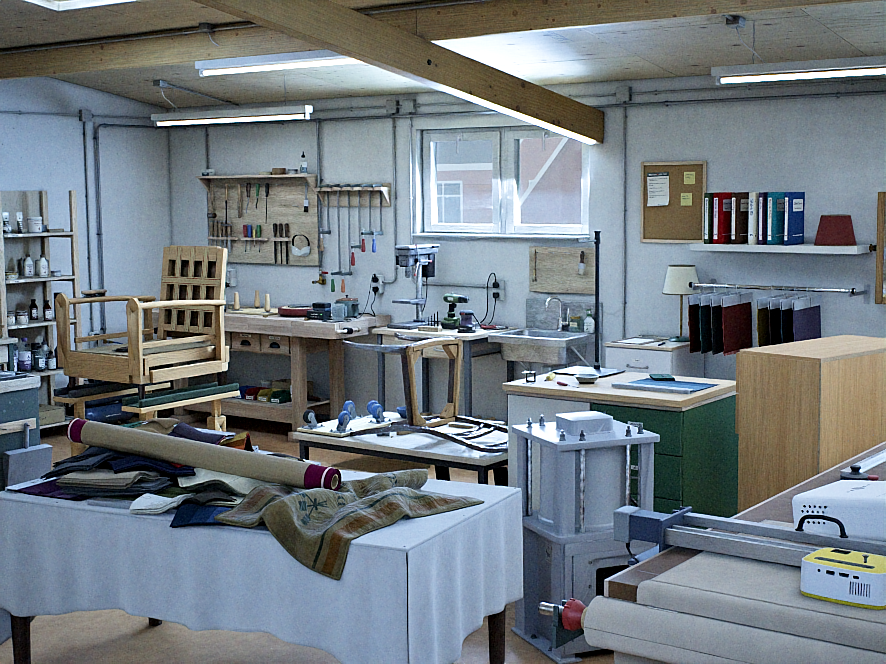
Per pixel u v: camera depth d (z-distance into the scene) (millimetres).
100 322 10373
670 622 2754
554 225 8785
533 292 8868
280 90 9615
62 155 9997
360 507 4263
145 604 4481
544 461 5167
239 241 10413
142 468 4863
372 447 6521
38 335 9905
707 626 2712
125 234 10524
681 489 5656
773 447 5567
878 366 5643
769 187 7821
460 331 8651
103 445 4861
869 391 5611
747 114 7860
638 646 2783
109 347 8037
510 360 8533
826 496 3350
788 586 3004
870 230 7490
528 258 8866
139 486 4611
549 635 5271
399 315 9566
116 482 4598
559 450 4949
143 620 5595
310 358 10121
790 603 2883
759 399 5602
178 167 10789
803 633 2785
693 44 7278
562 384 6019
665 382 6074
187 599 4392
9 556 4735
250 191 10292
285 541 4181
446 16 6789
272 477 4540
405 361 6407
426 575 4116
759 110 7813
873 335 7535
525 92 7680
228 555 4312
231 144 10409
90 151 10204
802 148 7680
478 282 9127
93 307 10310
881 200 7291
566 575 5004
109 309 10437
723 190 7994
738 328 7726
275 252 10163
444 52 7031
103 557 4544
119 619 5611
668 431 5658
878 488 3388
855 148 7498
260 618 4288
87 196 10178
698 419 5749
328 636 4185
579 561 5020
